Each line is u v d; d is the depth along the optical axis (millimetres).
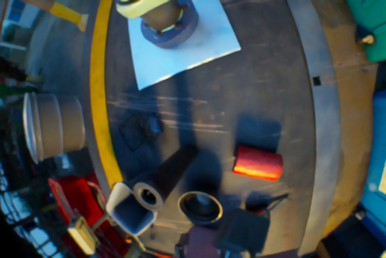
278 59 350
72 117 862
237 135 363
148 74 382
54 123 648
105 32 418
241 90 361
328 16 325
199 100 375
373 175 258
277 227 342
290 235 334
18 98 1321
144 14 242
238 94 362
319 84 345
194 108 377
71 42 1413
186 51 368
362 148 306
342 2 313
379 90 295
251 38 359
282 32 348
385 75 288
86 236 362
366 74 306
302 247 322
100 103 415
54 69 1503
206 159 371
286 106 347
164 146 388
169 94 385
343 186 313
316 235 317
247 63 360
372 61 288
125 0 184
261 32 355
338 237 279
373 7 193
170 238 391
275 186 348
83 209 617
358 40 289
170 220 388
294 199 339
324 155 330
